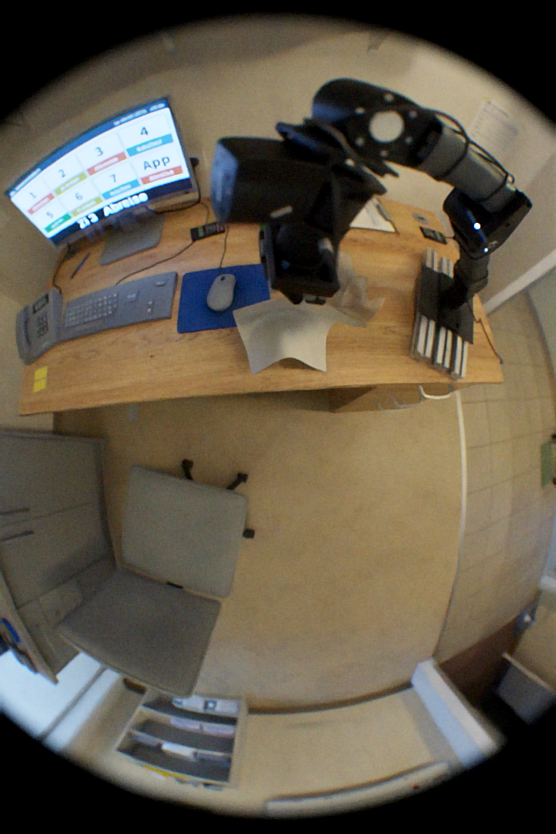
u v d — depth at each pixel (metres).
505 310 1.347
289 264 0.206
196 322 0.510
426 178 0.443
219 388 0.494
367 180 0.101
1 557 0.341
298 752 0.429
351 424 1.226
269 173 0.091
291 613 1.087
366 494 1.179
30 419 0.949
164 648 0.385
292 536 1.153
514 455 1.191
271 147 0.087
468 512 1.151
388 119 0.053
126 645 0.344
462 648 0.967
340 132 0.073
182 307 0.516
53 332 0.491
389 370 0.499
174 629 0.471
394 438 1.215
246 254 0.540
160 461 1.202
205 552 0.711
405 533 1.146
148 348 0.508
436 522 1.149
